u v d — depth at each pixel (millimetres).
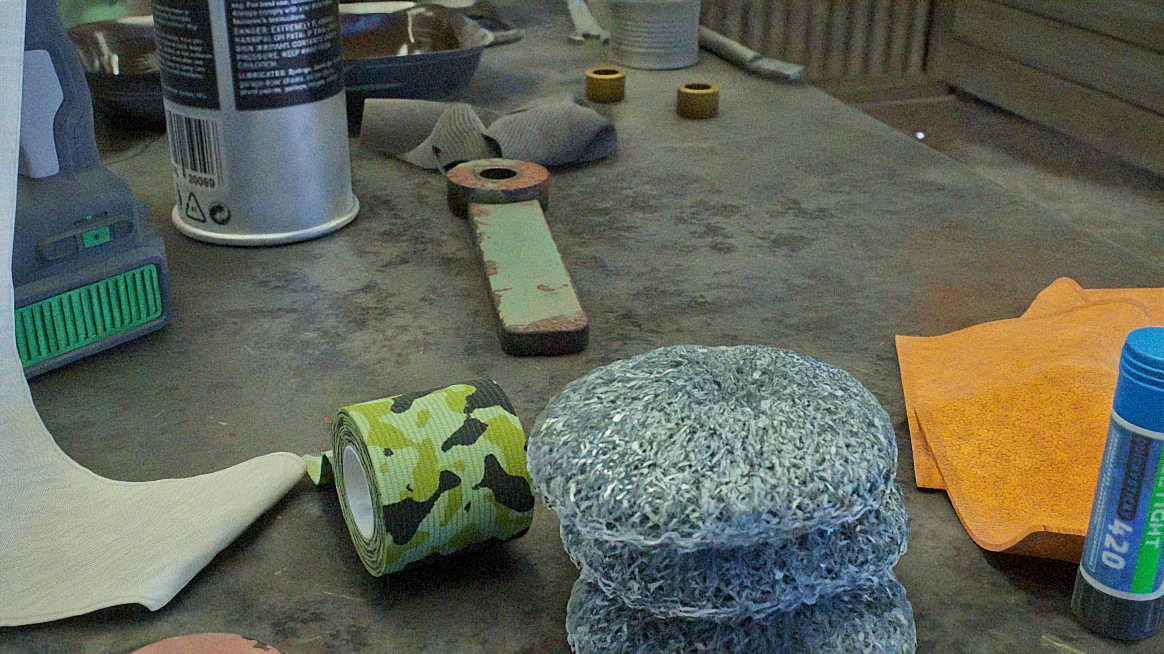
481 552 433
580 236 706
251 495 441
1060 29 3735
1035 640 393
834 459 331
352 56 1066
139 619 399
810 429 341
